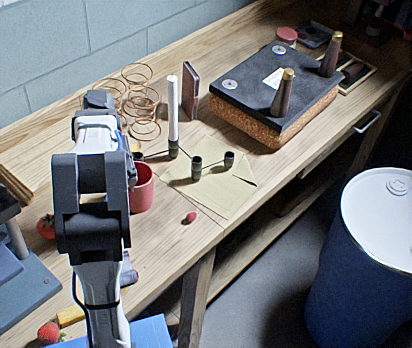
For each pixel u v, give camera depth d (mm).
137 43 1390
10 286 947
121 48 1353
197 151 1275
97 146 628
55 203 572
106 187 583
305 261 2091
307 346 1835
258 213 1992
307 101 1291
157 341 891
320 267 1601
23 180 1092
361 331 1596
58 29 1154
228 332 1846
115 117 770
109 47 1315
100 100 857
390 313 1444
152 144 1280
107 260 608
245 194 1188
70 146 1176
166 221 1115
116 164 586
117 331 685
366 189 1464
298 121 1291
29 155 1145
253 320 1887
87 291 632
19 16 1056
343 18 1813
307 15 1805
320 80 1360
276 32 1545
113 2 1235
